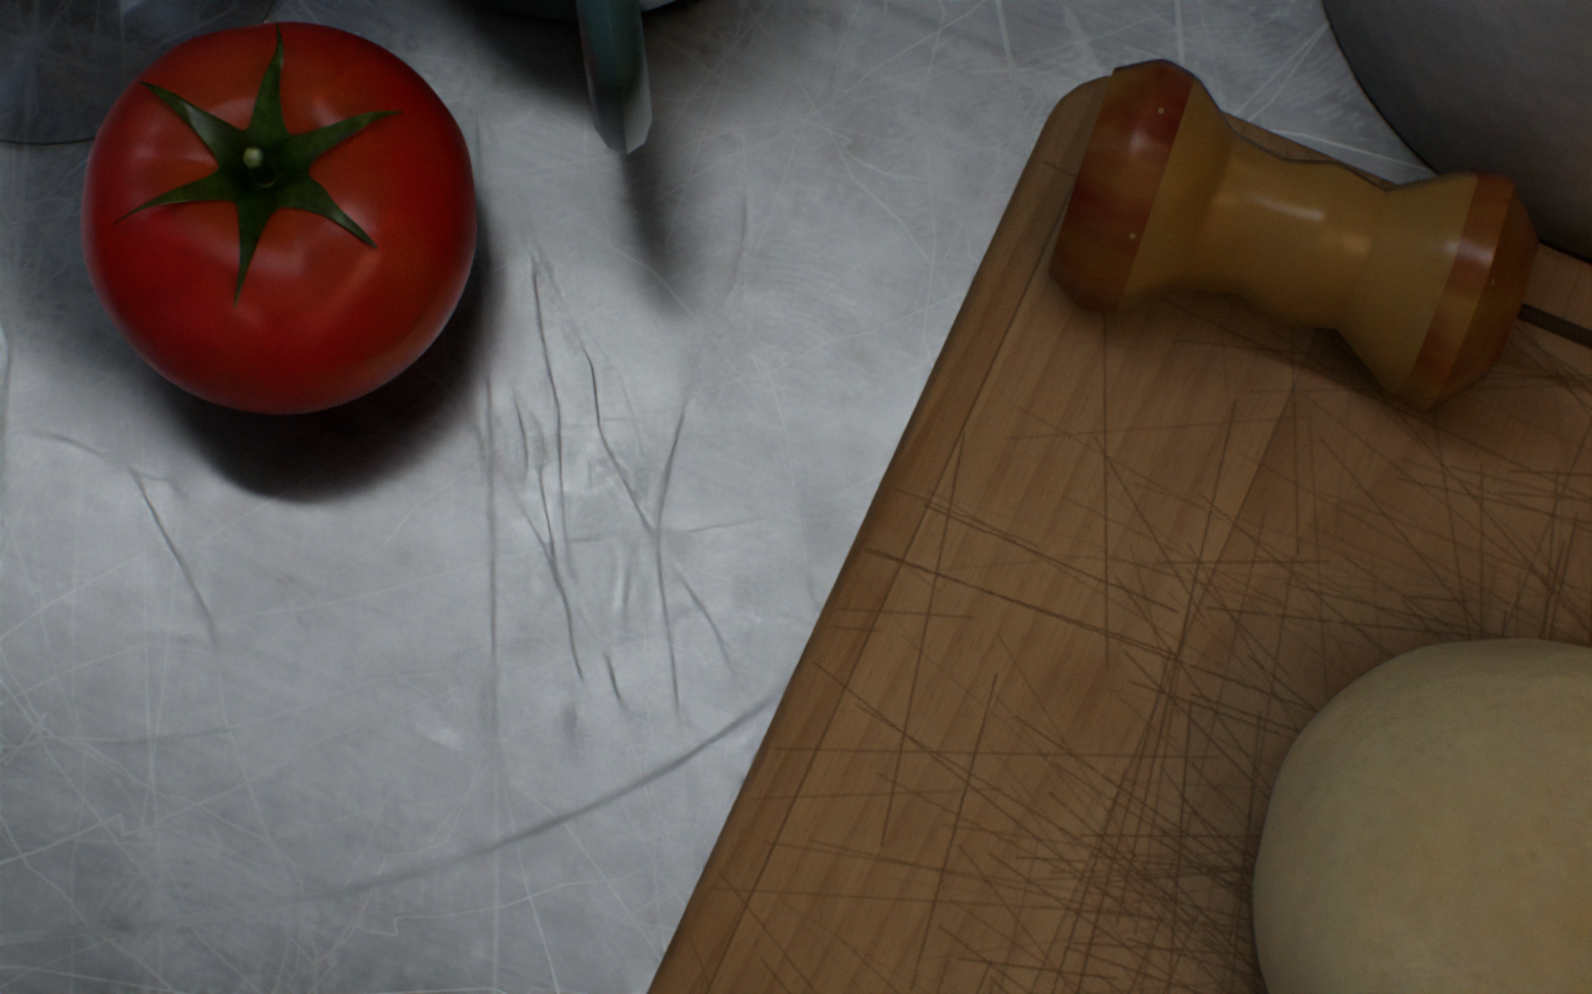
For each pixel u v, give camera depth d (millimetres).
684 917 546
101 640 576
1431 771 506
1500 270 530
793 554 579
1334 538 557
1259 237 540
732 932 544
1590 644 553
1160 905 544
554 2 588
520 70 598
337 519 581
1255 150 540
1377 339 540
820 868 546
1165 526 558
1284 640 554
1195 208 536
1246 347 564
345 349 549
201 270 543
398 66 560
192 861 568
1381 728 516
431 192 551
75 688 575
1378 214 538
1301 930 514
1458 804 502
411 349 558
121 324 555
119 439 584
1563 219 578
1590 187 562
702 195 593
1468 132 571
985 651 553
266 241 544
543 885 567
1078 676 552
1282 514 558
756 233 592
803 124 596
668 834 569
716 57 598
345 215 544
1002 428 561
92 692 575
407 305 550
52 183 594
